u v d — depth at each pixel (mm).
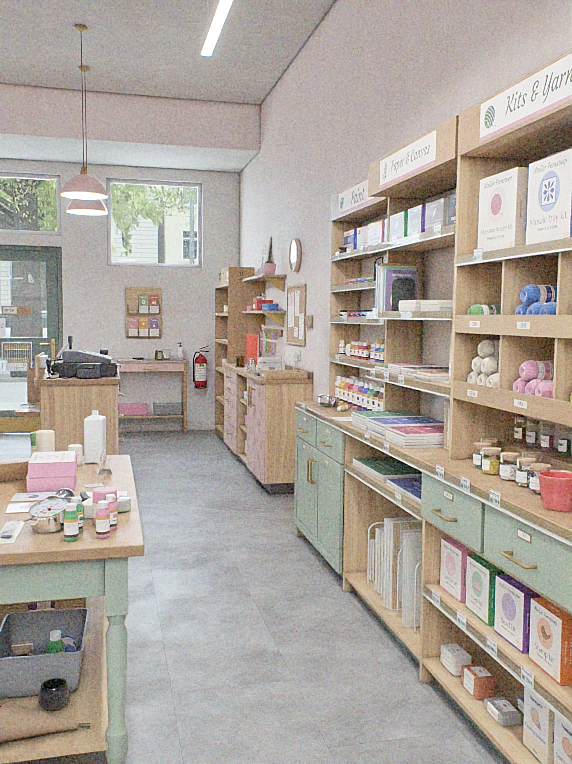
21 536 2043
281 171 6960
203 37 3566
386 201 3892
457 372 2859
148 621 3485
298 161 6344
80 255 8767
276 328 7221
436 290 3690
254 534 4871
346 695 2830
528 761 2267
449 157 2851
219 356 8823
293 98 6495
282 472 5950
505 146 2633
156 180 8924
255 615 3563
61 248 8731
